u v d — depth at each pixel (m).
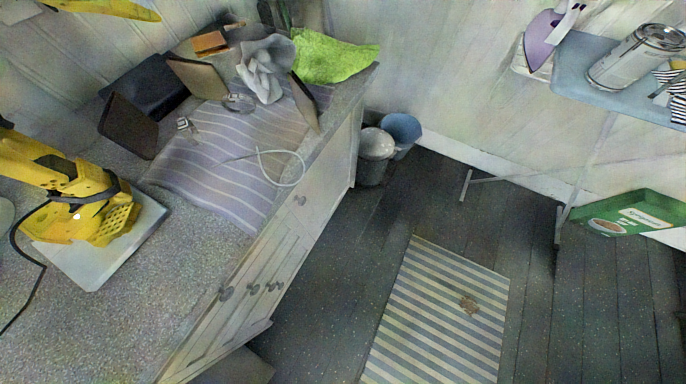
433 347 1.008
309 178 0.617
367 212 1.331
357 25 1.095
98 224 0.331
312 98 0.380
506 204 1.360
